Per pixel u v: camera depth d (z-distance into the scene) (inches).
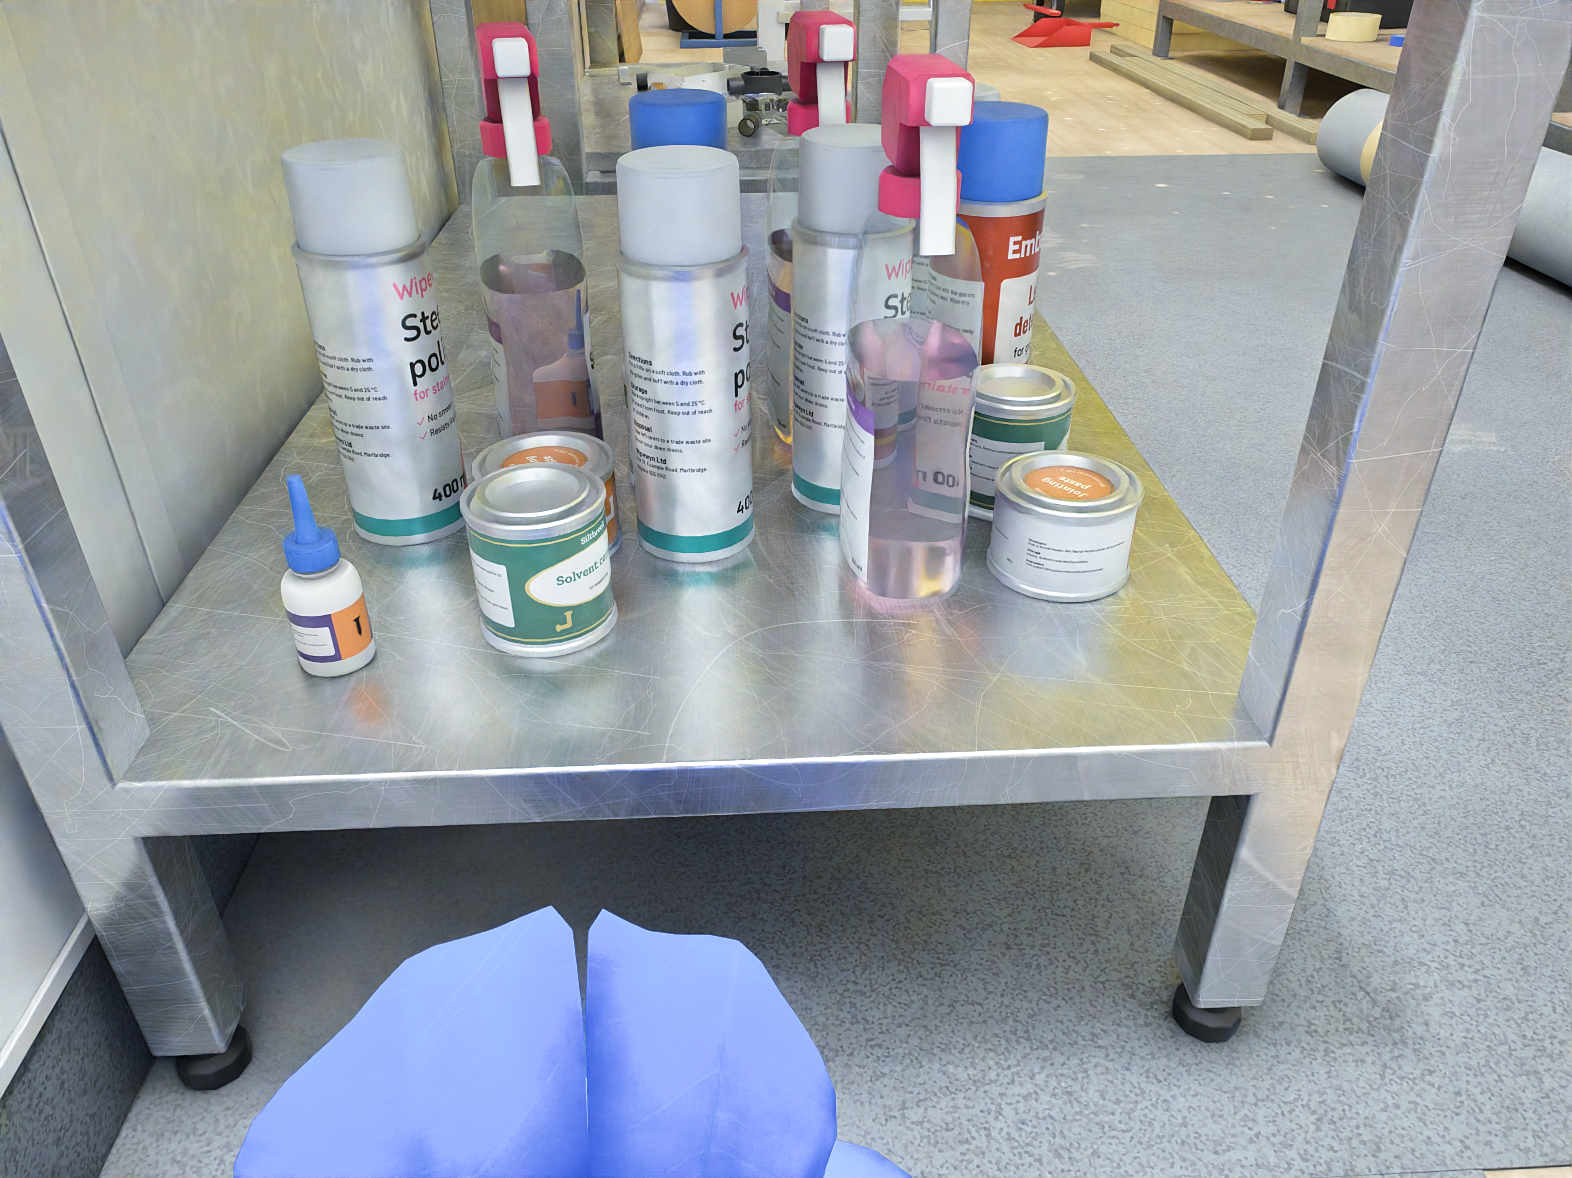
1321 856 28.00
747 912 26.57
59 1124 20.12
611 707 20.22
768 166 59.76
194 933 21.00
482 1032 5.85
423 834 28.74
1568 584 38.43
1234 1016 23.52
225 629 22.31
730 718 19.95
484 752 19.21
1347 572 17.59
